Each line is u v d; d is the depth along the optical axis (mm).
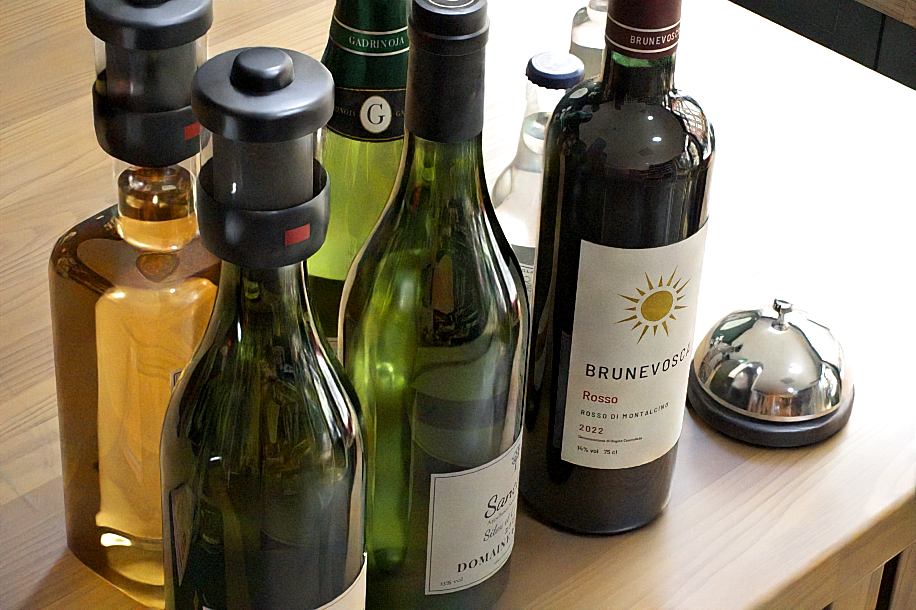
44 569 1032
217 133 774
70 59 1410
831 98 1415
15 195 1282
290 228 796
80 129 1343
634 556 1058
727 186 1326
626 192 954
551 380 1026
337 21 989
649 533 1072
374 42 983
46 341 1172
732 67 1441
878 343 1205
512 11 1489
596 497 1051
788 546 1069
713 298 1232
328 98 780
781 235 1286
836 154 1361
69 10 1461
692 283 1001
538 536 1066
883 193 1327
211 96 773
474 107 885
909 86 2580
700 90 1416
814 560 1063
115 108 889
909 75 2574
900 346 1204
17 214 1267
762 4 2706
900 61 2575
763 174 1338
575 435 1033
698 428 1139
